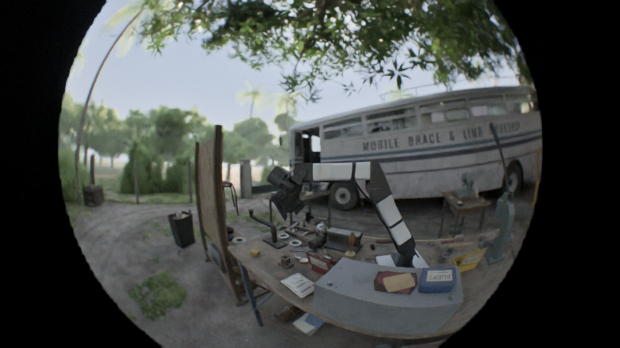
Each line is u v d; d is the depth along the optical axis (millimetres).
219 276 1059
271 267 492
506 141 853
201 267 1119
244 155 13227
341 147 3884
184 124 7279
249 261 521
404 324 88
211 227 1097
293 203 531
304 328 406
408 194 2604
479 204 606
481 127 1457
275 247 670
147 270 586
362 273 281
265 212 3754
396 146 2925
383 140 3147
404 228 371
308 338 323
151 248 1015
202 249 1530
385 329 108
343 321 185
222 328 373
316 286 262
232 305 680
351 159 3665
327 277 289
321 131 4353
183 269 950
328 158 4125
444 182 2067
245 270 593
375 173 405
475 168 1551
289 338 399
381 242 608
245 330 422
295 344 337
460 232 892
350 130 5793
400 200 3860
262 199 5435
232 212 3563
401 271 238
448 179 2008
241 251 600
